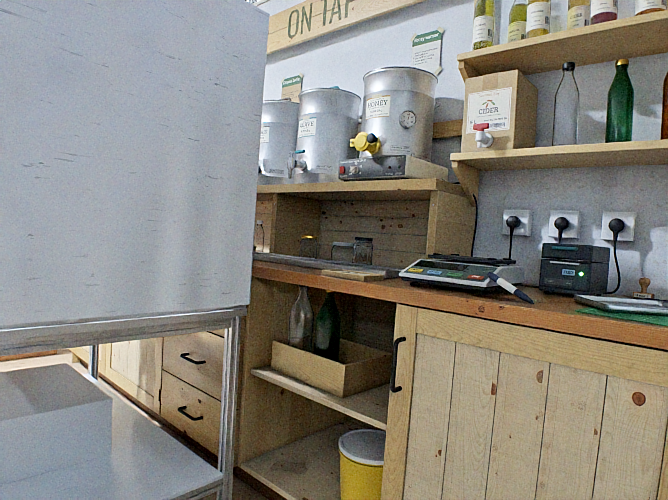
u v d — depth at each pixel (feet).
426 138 4.923
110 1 2.860
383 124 4.841
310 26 6.733
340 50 6.616
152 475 3.787
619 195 4.124
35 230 2.637
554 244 3.652
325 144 5.536
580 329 2.538
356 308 6.179
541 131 4.632
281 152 6.188
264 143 6.219
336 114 5.537
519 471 2.789
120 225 3.027
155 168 3.212
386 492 3.453
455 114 5.317
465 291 3.494
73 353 8.750
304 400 5.559
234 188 3.728
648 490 2.306
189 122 3.361
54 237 2.726
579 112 4.379
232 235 3.746
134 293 3.150
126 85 2.983
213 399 5.119
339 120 5.557
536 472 2.717
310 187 5.501
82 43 2.755
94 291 2.928
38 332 2.707
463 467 3.051
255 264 4.770
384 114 4.833
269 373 4.758
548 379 2.702
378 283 3.657
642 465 2.333
